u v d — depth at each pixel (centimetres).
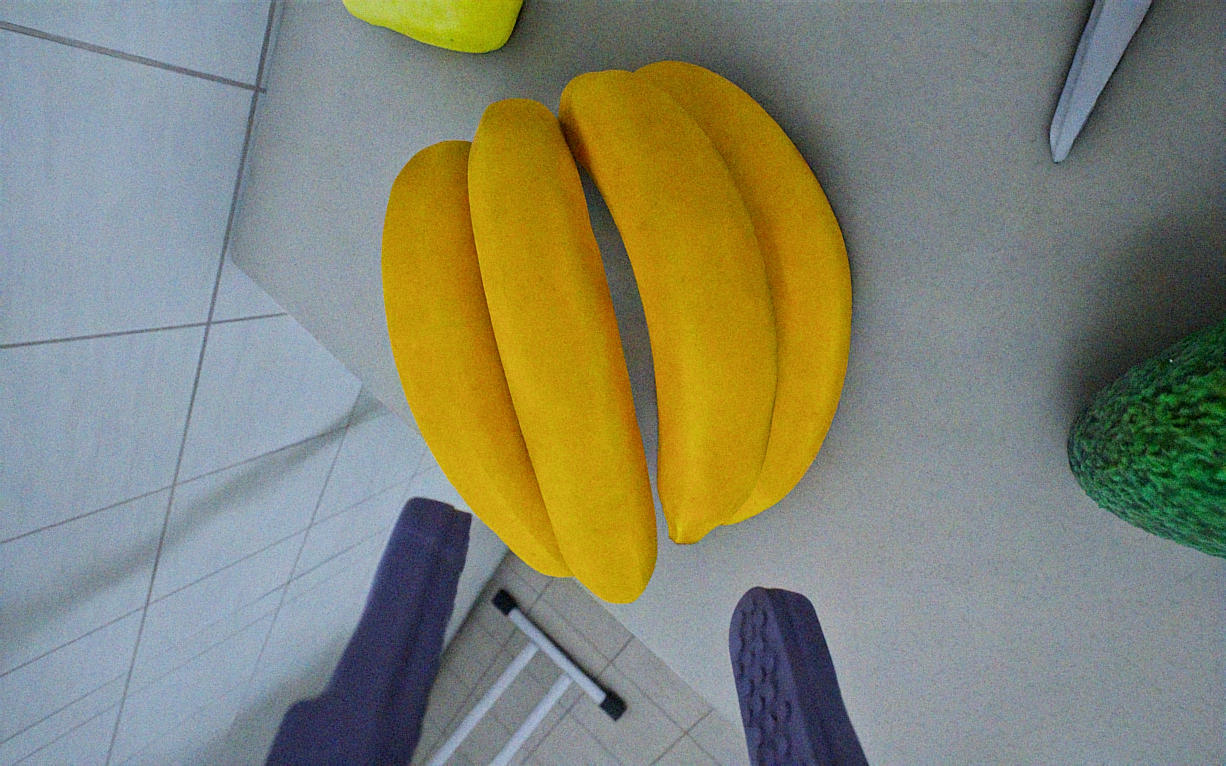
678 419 16.0
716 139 17.1
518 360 15.0
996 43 16.4
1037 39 16.1
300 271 31.3
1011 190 17.0
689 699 139.4
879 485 20.6
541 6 22.0
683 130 15.4
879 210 18.7
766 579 23.4
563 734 161.4
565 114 17.2
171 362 35.8
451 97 24.7
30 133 24.1
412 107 25.7
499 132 15.7
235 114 29.5
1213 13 14.6
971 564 19.9
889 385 19.7
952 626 20.6
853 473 20.9
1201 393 12.2
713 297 14.6
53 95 23.9
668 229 14.5
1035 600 19.3
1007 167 17.0
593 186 22.8
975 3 16.4
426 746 191.2
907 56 17.4
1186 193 15.5
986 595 19.9
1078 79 15.5
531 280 14.6
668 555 25.2
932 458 19.7
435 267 16.3
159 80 26.2
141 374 34.7
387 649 7.1
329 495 61.3
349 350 31.1
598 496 16.2
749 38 19.2
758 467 17.4
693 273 14.5
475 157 15.8
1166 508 13.2
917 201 18.1
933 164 17.7
